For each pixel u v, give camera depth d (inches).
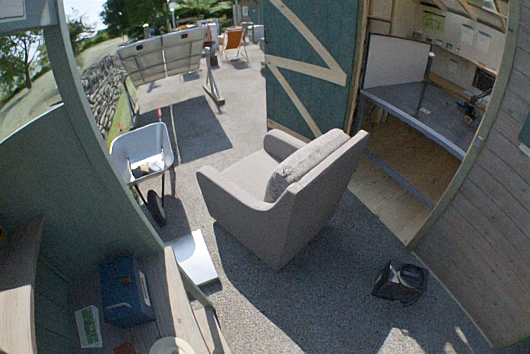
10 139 10.39
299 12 60.27
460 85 92.66
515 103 21.29
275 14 67.53
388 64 75.63
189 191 84.32
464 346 31.24
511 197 26.42
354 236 66.90
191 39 115.04
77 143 15.30
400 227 67.52
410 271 43.24
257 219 46.30
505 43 18.02
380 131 115.13
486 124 29.18
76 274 22.95
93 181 18.17
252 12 445.44
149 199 63.64
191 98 157.54
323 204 48.30
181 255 59.95
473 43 71.96
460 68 87.86
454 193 41.30
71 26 266.40
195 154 102.60
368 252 62.00
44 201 15.57
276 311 50.54
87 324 18.03
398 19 96.01
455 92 82.52
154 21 480.96
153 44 102.83
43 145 13.16
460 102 72.24
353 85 63.03
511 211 26.60
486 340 28.75
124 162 74.08
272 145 71.09
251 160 69.30
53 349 11.01
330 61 62.21
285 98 86.92
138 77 132.90
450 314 40.92
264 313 50.20
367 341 41.62
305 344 43.23
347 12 49.00
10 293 8.02
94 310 19.88
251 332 46.24
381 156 97.77
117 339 17.71
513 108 22.10
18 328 6.01
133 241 25.33
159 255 27.76
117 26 531.93
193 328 20.47
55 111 12.55
